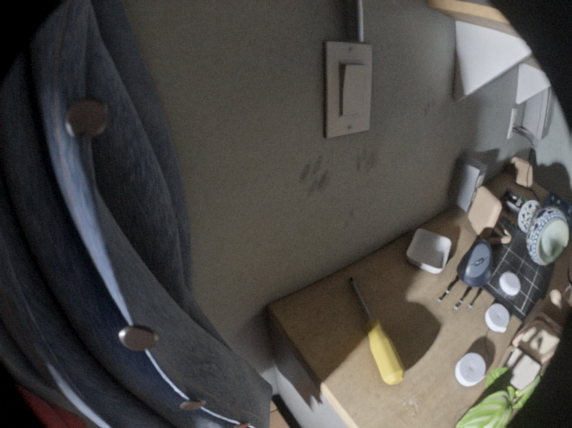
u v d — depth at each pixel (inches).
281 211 13.51
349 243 17.74
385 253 19.65
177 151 9.56
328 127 11.94
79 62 2.95
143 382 5.64
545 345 8.80
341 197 15.05
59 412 9.85
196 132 9.54
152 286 5.96
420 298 16.08
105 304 4.74
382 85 12.27
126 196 6.15
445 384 11.03
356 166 14.37
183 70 8.04
